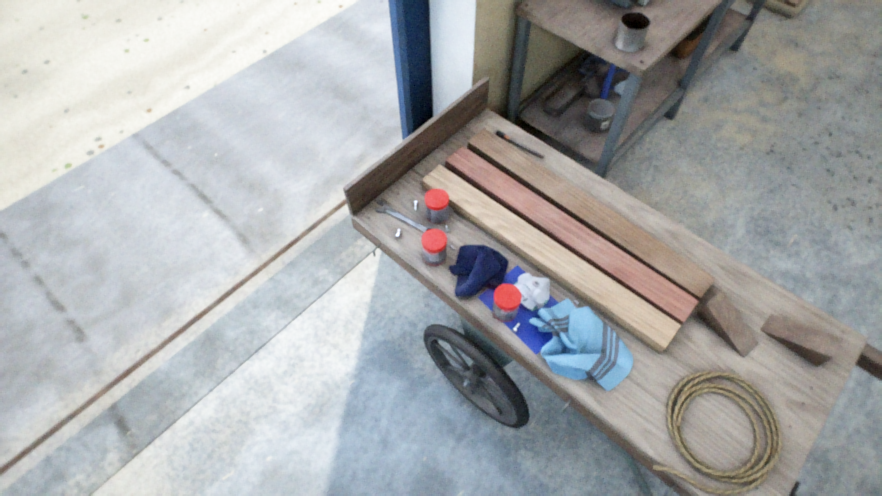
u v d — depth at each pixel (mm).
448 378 1991
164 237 2415
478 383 1795
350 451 1905
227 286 2275
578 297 1591
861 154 2664
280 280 2283
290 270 2310
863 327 2158
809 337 1472
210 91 2946
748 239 2392
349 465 1879
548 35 2461
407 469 1871
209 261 2344
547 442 1918
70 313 2210
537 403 1994
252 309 2209
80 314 2208
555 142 2723
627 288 1583
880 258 2335
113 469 1875
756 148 2691
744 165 2630
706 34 2396
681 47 2701
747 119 2803
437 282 1621
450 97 2349
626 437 1374
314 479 1855
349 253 2356
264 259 2348
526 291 1550
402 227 1734
